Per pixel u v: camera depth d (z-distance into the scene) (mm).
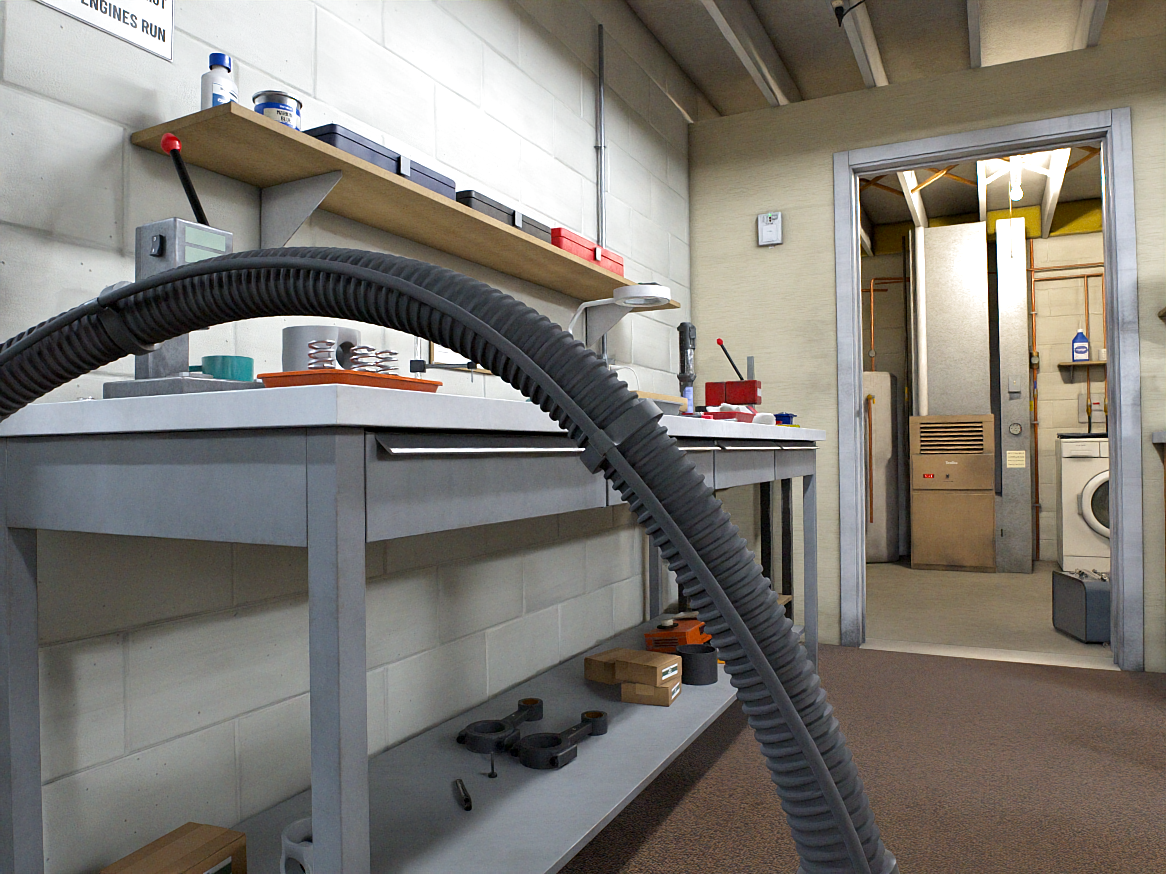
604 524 2842
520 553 2339
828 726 290
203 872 1088
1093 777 1964
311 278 344
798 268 3469
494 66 2254
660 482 297
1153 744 2168
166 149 1153
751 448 2014
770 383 3521
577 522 2659
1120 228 2916
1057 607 3582
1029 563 5189
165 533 891
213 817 1400
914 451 5461
